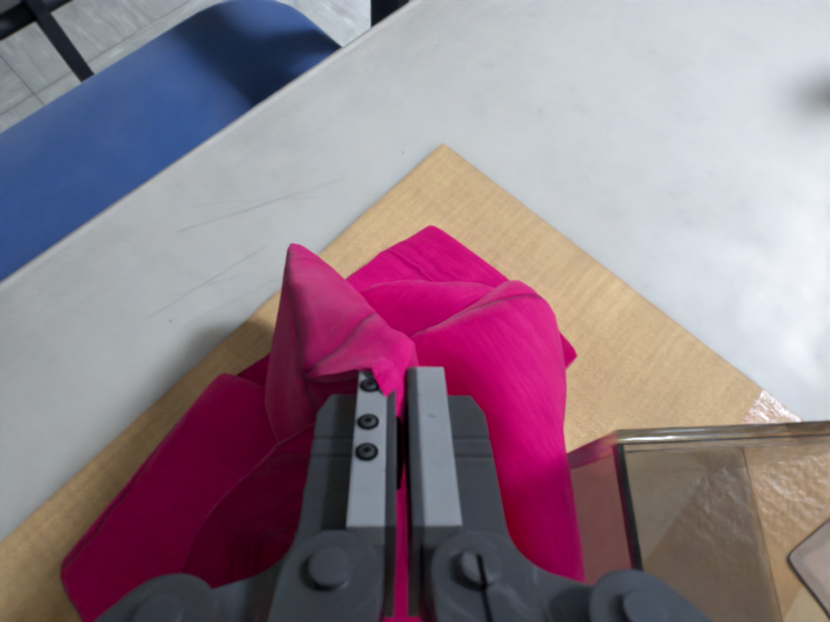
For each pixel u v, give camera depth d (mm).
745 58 287
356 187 253
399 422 98
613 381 220
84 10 1263
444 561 70
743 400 219
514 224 244
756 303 238
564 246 240
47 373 219
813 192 259
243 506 151
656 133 269
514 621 64
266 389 172
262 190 251
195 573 154
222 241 242
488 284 232
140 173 583
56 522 196
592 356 223
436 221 243
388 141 263
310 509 82
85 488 200
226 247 241
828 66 287
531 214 246
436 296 209
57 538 194
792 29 296
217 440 190
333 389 115
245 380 204
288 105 269
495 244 240
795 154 267
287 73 631
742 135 270
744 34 293
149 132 600
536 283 234
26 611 186
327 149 260
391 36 286
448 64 280
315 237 244
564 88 277
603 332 227
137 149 592
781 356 230
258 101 618
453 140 264
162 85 620
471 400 103
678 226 251
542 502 154
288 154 259
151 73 626
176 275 236
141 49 640
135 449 206
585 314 230
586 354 224
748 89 280
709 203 255
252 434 190
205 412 196
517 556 71
